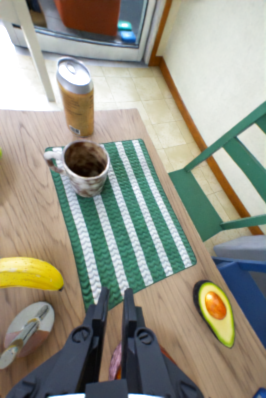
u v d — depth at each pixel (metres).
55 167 0.293
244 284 0.693
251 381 0.305
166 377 0.066
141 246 0.325
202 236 0.720
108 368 0.255
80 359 0.069
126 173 0.377
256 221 0.635
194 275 0.338
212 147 0.678
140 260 0.315
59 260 0.280
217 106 1.354
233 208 1.432
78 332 0.085
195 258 0.350
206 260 0.358
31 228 0.285
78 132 0.354
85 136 0.370
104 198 0.339
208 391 0.283
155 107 1.613
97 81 1.502
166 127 1.564
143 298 0.296
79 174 0.335
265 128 0.544
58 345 0.248
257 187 0.610
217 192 1.451
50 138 0.356
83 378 0.076
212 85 1.358
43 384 0.067
